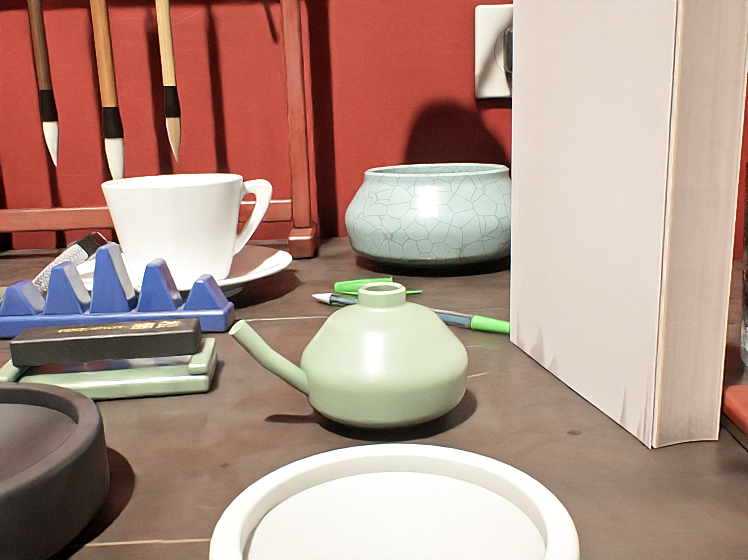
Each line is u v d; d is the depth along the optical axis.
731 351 0.341
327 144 0.698
